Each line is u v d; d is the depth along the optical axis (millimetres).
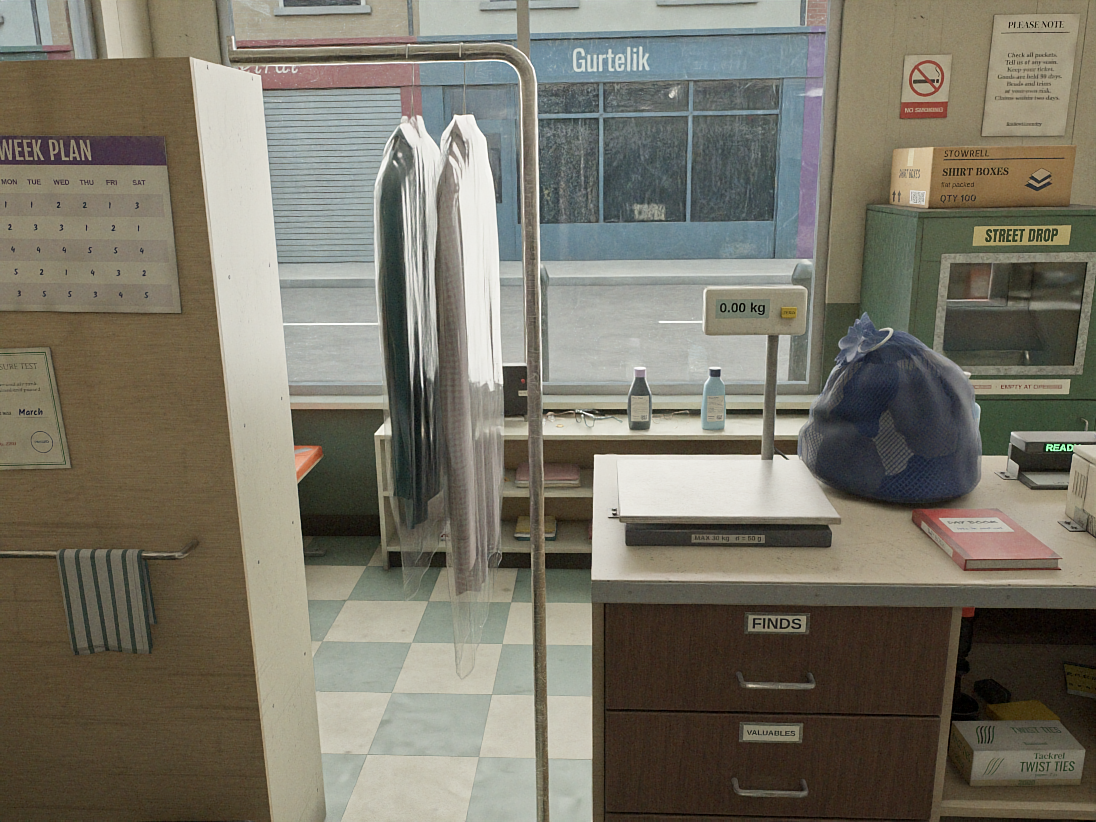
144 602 1698
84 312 1640
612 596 1423
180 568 1757
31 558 1699
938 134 3452
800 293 1719
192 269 1609
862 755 1485
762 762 1499
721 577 1421
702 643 1451
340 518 3986
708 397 3472
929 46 3377
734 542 1530
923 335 3049
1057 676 1909
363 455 3909
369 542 3935
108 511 1736
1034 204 3092
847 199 3531
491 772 2424
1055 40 3343
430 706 2727
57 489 1730
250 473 1780
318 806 2206
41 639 1814
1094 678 1883
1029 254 2962
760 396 3745
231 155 1690
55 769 1890
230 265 1685
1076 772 1569
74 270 1617
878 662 1442
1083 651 2004
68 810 1914
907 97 3420
